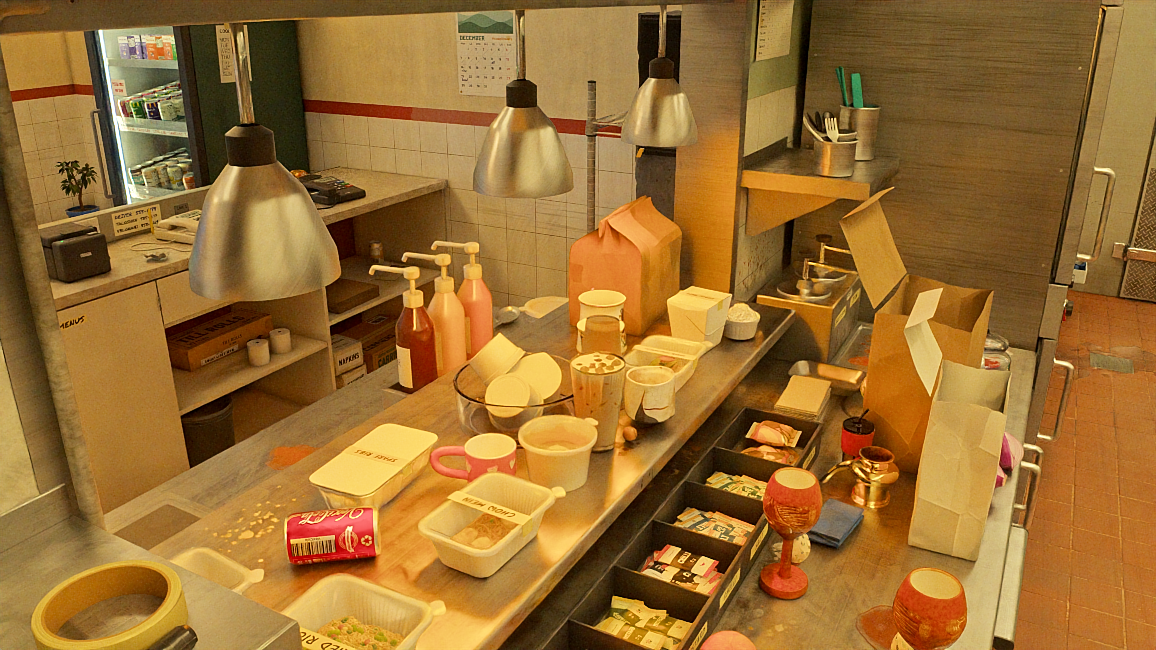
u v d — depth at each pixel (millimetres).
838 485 1615
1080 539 2968
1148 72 4900
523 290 3936
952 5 2080
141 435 2763
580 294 1921
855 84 2203
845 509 1499
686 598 1235
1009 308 2237
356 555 1129
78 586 586
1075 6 1958
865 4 2175
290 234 882
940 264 2287
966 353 1527
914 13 2127
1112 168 5143
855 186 1935
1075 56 1990
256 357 3246
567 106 3536
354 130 4122
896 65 2186
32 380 655
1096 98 1998
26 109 4855
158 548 1173
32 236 615
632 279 1855
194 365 3209
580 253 1889
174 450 2887
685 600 1237
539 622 1264
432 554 1166
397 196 3656
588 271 1896
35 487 673
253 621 585
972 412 1325
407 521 1238
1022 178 2126
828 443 1765
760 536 1391
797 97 2372
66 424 666
